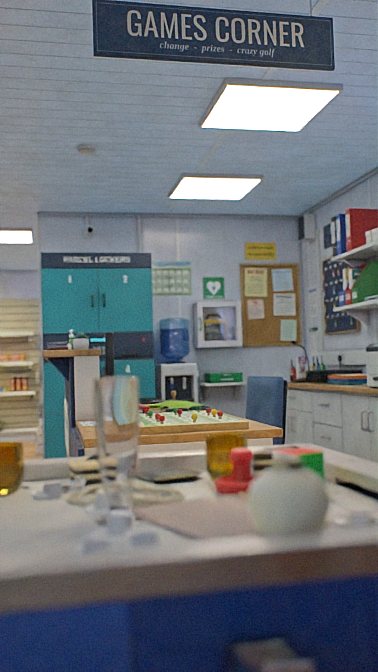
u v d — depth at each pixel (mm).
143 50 2270
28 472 1297
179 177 4895
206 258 6132
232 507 972
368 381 3971
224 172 4815
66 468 1312
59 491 1122
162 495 1115
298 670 560
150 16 2281
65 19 2626
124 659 622
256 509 762
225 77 3200
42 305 5372
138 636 625
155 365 5988
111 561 628
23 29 2693
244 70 3137
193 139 4084
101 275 5480
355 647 668
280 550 657
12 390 8979
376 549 678
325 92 3338
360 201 5099
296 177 5010
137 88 3303
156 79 3206
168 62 3029
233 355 6139
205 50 2315
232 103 3442
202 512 946
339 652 664
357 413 4171
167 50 2287
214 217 6156
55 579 613
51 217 5866
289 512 740
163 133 3960
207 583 641
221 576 644
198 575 640
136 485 1164
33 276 9352
